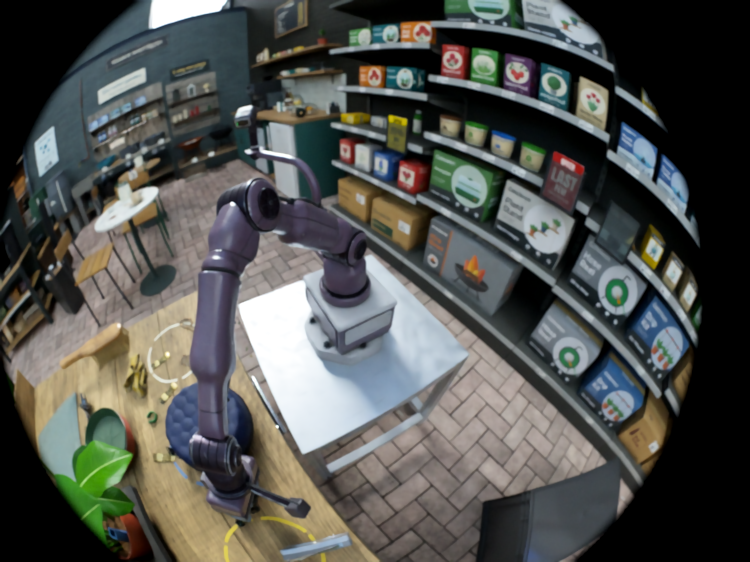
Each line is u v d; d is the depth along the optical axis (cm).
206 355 23.8
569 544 30.1
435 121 160.9
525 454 98.5
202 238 238.4
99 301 175.3
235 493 24.8
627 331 75.2
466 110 135.4
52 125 153.3
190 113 358.8
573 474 80.2
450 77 102.6
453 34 92.8
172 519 27.5
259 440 43.2
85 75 150.1
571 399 102.1
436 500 89.6
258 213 30.0
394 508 88.7
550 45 49.3
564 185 78.7
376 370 72.3
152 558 15.7
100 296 180.0
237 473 24.9
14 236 82.4
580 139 84.8
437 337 79.9
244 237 28.7
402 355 75.7
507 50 87.8
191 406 39.4
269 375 70.8
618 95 36.7
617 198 79.6
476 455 103.5
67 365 41.0
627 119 50.6
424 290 182.9
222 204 30.2
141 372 50.0
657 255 49.9
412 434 115.2
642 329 63.6
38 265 134.7
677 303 39.3
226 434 24.8
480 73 88.5
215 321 25.1
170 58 264.2
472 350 148.9
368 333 69.0
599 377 87.7
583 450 88.7
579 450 89.9
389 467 103.8
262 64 292.4
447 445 109.4
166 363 53.7
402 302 90.6
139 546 15.7
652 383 53.8
